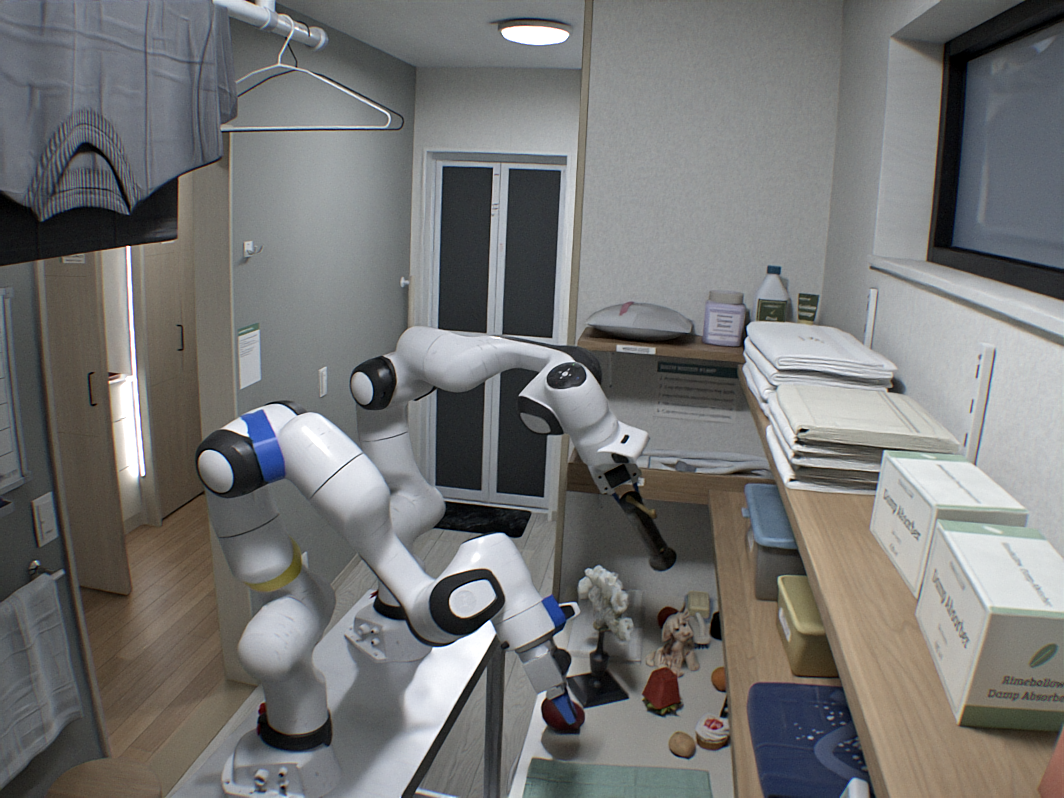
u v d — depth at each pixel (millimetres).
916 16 1102
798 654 938
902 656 537
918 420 897
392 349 4237
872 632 571
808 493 859
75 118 744
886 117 1292
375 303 3917
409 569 1236
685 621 1713
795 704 861
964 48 1149
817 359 1119
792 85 1728
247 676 2878
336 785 1367
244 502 1217
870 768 439
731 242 1836
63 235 822
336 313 3444
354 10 2732
